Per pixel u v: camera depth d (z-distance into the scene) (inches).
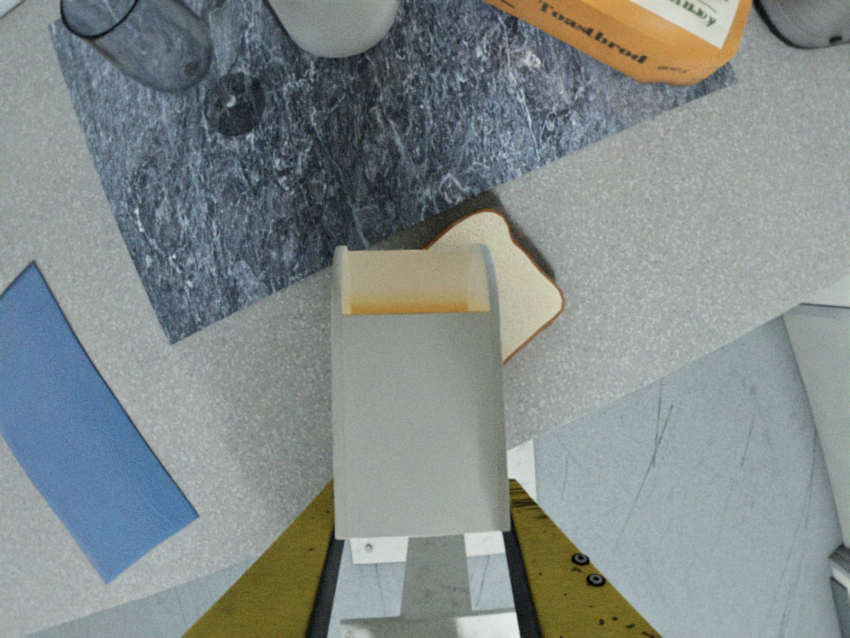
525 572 4.54
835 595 55.33
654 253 18.14
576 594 4.19
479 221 17.18
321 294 18.49
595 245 18.17
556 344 18.46
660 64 15.10
